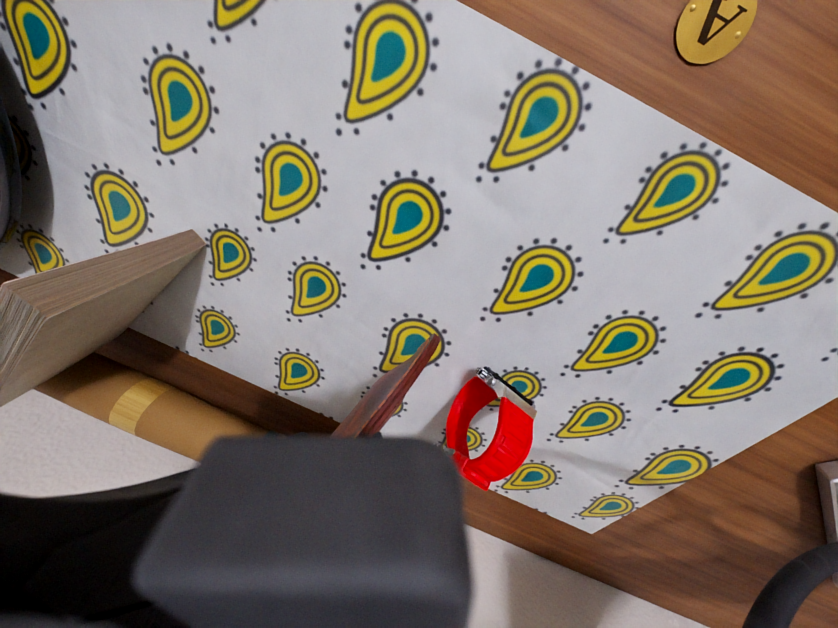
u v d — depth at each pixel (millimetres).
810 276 175
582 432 266
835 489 229
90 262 173
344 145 185
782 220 164
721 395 223
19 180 215
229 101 185
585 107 156
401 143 179
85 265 170
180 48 175
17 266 291
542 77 153
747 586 338
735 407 226
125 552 53
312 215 211
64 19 178
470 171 180
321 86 172
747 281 182
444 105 166
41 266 285
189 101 189
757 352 202
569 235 188
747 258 176
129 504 55
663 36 139
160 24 171
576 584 381
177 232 238
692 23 135
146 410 271
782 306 185
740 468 256
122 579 53
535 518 345
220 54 173
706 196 165
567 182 174
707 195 165
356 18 154
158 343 312
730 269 181
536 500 325
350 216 207
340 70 167
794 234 166
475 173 180
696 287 189
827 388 206
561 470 295
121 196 231
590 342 221
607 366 228
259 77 175
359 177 193
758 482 260
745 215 166
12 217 229
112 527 51
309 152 191
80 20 177
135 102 195
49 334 170
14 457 267
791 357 200
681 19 135
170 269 224
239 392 328
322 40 162
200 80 182
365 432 110
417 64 159
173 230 238
